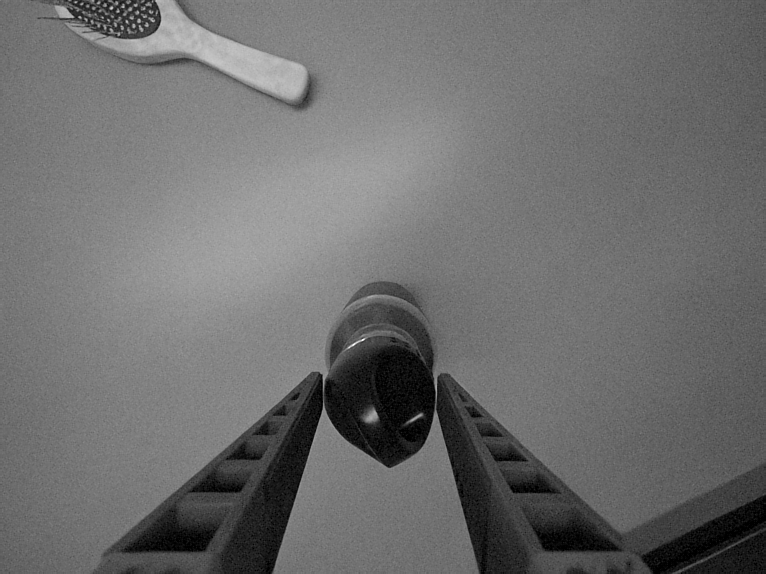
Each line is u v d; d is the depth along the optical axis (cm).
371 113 32.4
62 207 32.6
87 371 34.0
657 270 34.1
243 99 32.0
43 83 31.6
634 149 33.1
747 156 33.3
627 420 35.5
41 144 32.1
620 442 35.6
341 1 31.4
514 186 33.2
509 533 6.6
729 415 35.6
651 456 35.8
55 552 35.6
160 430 34.7
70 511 35.2
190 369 34.2
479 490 8.3
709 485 36.2
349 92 32.2
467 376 34.7
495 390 34.9
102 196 32.6
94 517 35.3
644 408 35.4
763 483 36.3
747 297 34.5
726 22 32.2
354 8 31.5
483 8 31.7
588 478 35.9
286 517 9.2
